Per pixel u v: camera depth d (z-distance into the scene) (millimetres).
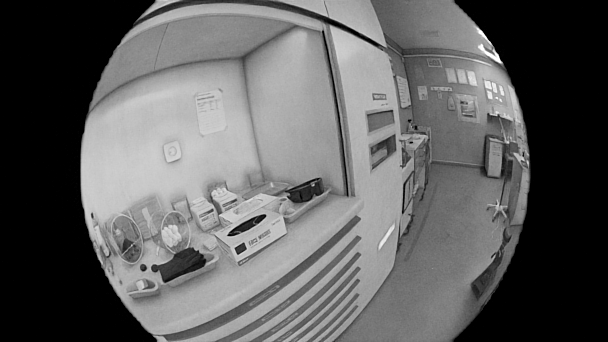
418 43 2569
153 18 158
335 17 567
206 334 298
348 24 632
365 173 788
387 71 951
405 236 1811
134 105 539
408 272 1330
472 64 2061
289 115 827
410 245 1654
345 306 831
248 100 999
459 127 2945
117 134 486
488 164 2264
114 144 478
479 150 2686
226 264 460
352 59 670
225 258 486
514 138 1634
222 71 860
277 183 968
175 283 346
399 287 1208
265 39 731
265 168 1079
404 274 1326
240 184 1024
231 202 705
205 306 303
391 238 1209
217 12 295
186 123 772
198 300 318
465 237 1393
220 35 549
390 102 975
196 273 400
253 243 487
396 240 1330
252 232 488
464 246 1285
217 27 472
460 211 1844
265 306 451
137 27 123
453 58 2403
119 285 209
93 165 349
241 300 361
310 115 751
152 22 165
